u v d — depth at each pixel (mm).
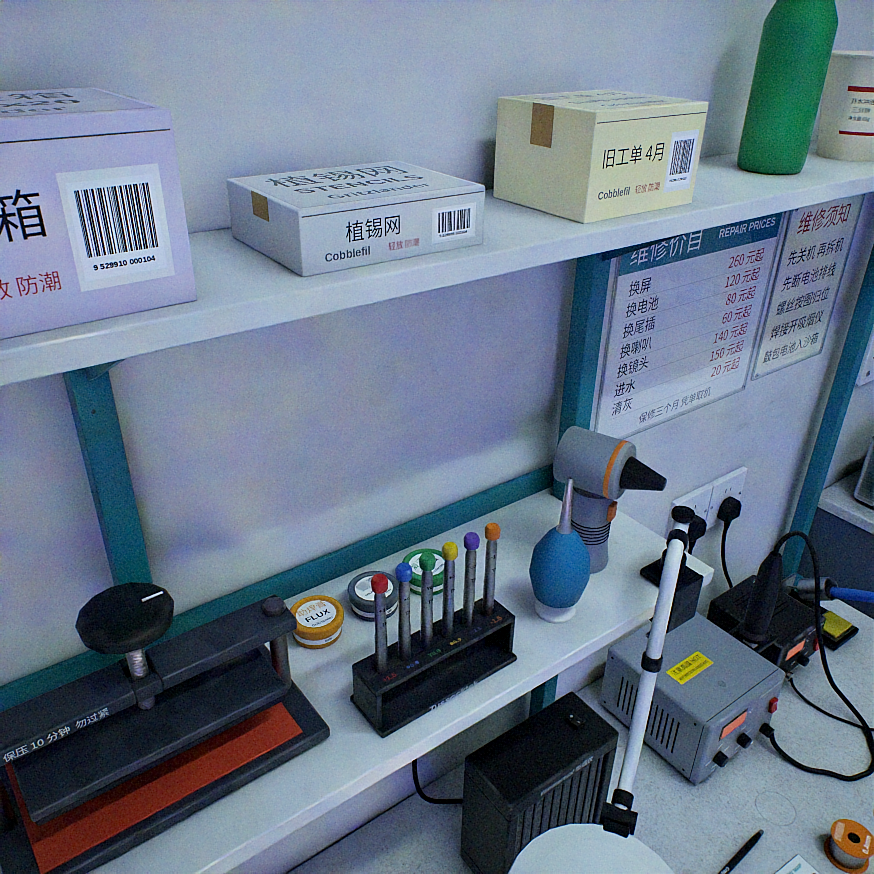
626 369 942
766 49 744
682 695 1052
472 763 872
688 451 1117
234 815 560
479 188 527
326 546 773
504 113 638
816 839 1003
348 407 718
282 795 574
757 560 1425
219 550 698
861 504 1423
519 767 868
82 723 517
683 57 789
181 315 421
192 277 432
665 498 1133
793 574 1372
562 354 866
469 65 646
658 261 894
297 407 684
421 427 784
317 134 592
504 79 672
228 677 589
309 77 571
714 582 1354
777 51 735
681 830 1011
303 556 761
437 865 966
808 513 1362
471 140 678
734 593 1288
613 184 603
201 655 562
